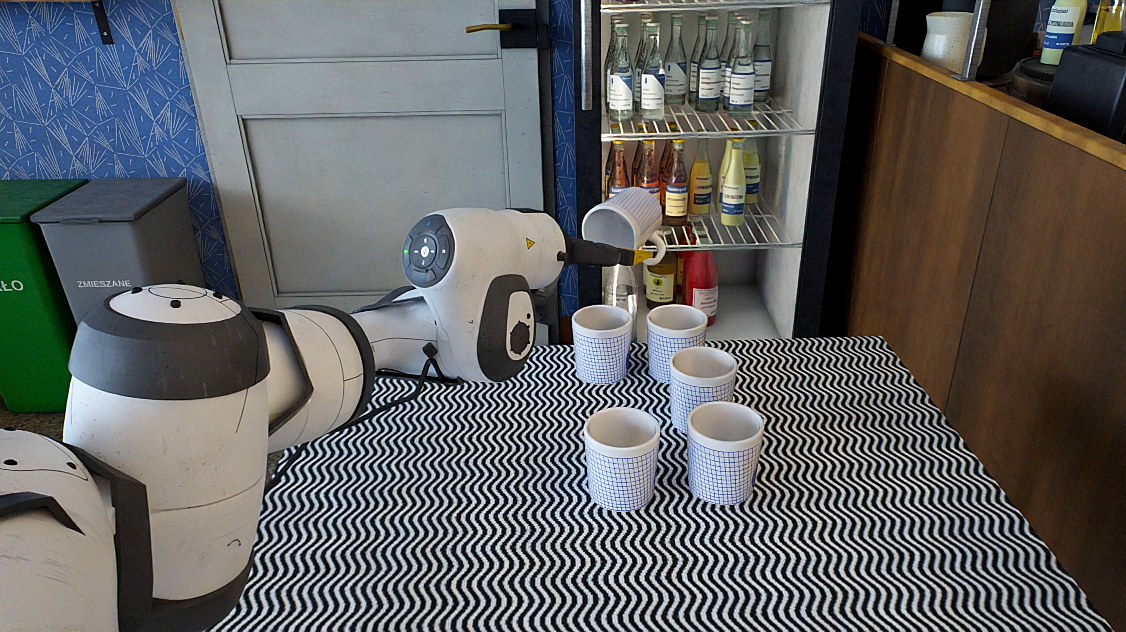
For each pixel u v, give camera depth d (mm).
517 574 808
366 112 2388
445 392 1114
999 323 1365
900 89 1756
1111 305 1084
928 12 1998
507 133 2409
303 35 2304
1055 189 1202
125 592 400
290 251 2594
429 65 2325
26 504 340
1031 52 2092
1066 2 1669
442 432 1030
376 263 2610
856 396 1081
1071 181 1164
